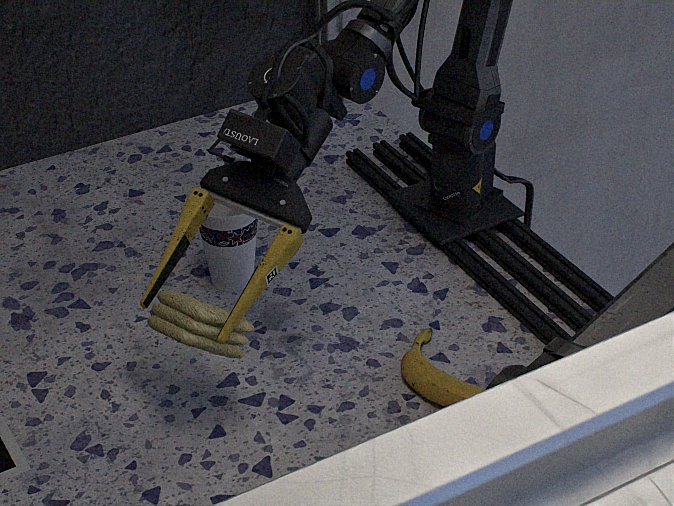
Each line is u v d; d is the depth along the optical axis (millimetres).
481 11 1383
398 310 1394
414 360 1281
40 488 1173
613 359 181
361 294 1419
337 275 1450
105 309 1401
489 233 1484
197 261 1476
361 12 1258
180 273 1457
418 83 1437
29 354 1337
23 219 1555
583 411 172
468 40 1402
